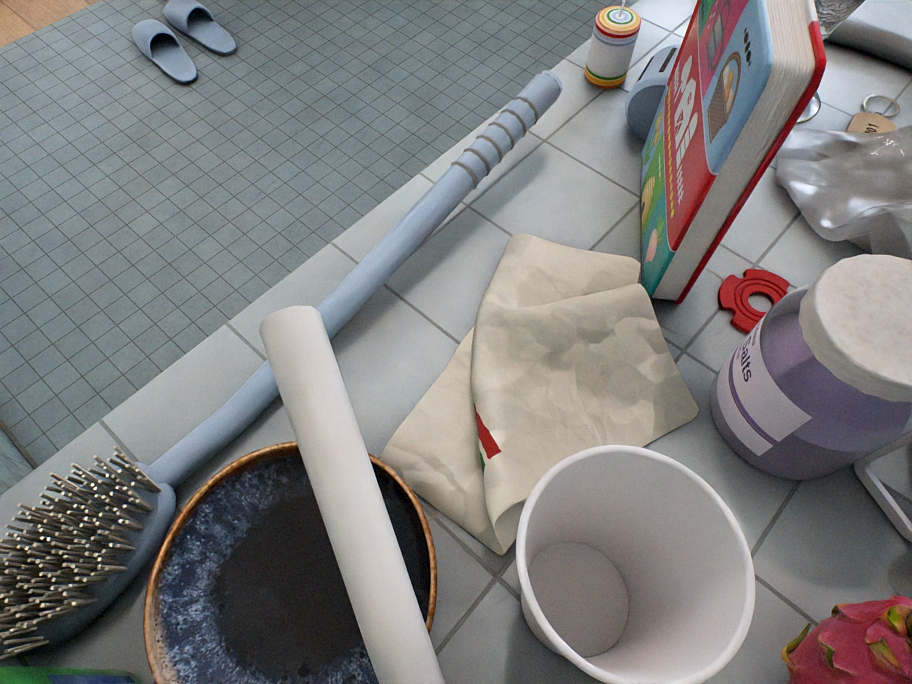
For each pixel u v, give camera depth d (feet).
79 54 5.213
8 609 1.024
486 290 1.456
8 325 3.868
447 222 1.613
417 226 1.422
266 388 1.292
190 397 1.361
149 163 4.577
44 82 5.032
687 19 2.045
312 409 0.821
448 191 1.452
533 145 1.756
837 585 1.160
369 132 4.740
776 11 0.970
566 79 1.900
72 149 4.649
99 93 4.968
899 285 1.005
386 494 1.177
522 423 1.238
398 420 1.330
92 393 3.627
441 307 1.478
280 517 1.176
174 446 1.229
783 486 1.254
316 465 0.801
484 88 4.992
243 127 4.771
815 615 1.134
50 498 1.118
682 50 1.431
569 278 1.445
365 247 1.573
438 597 1.150
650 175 1.530
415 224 1.420
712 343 1.423
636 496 0.925
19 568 1.127
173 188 4.450
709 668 0.694
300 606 1.097
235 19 5.463
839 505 1.234
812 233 1.586
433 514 1.226
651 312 1.315
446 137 4.709
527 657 1.100
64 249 4.170
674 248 1.272
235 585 1.116
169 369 1.397
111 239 4.213
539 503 0.837
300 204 4.370
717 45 1.121
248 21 5.449
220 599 1.104
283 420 1.332
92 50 5.240
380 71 5.106
